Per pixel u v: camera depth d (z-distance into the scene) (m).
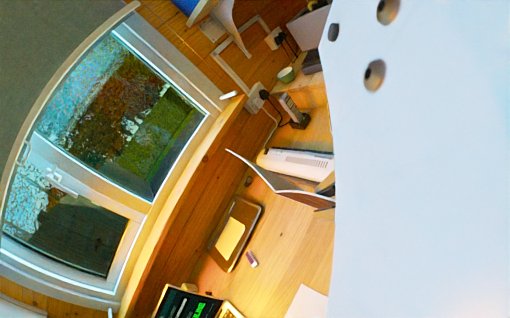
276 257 0.470
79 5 0.184
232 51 0.648
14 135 0.149
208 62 0.588
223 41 0.609
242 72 0.703
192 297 0.412
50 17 0.136
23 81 0.141
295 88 0.699
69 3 0.159
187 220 0.633
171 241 0.589
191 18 0.447
